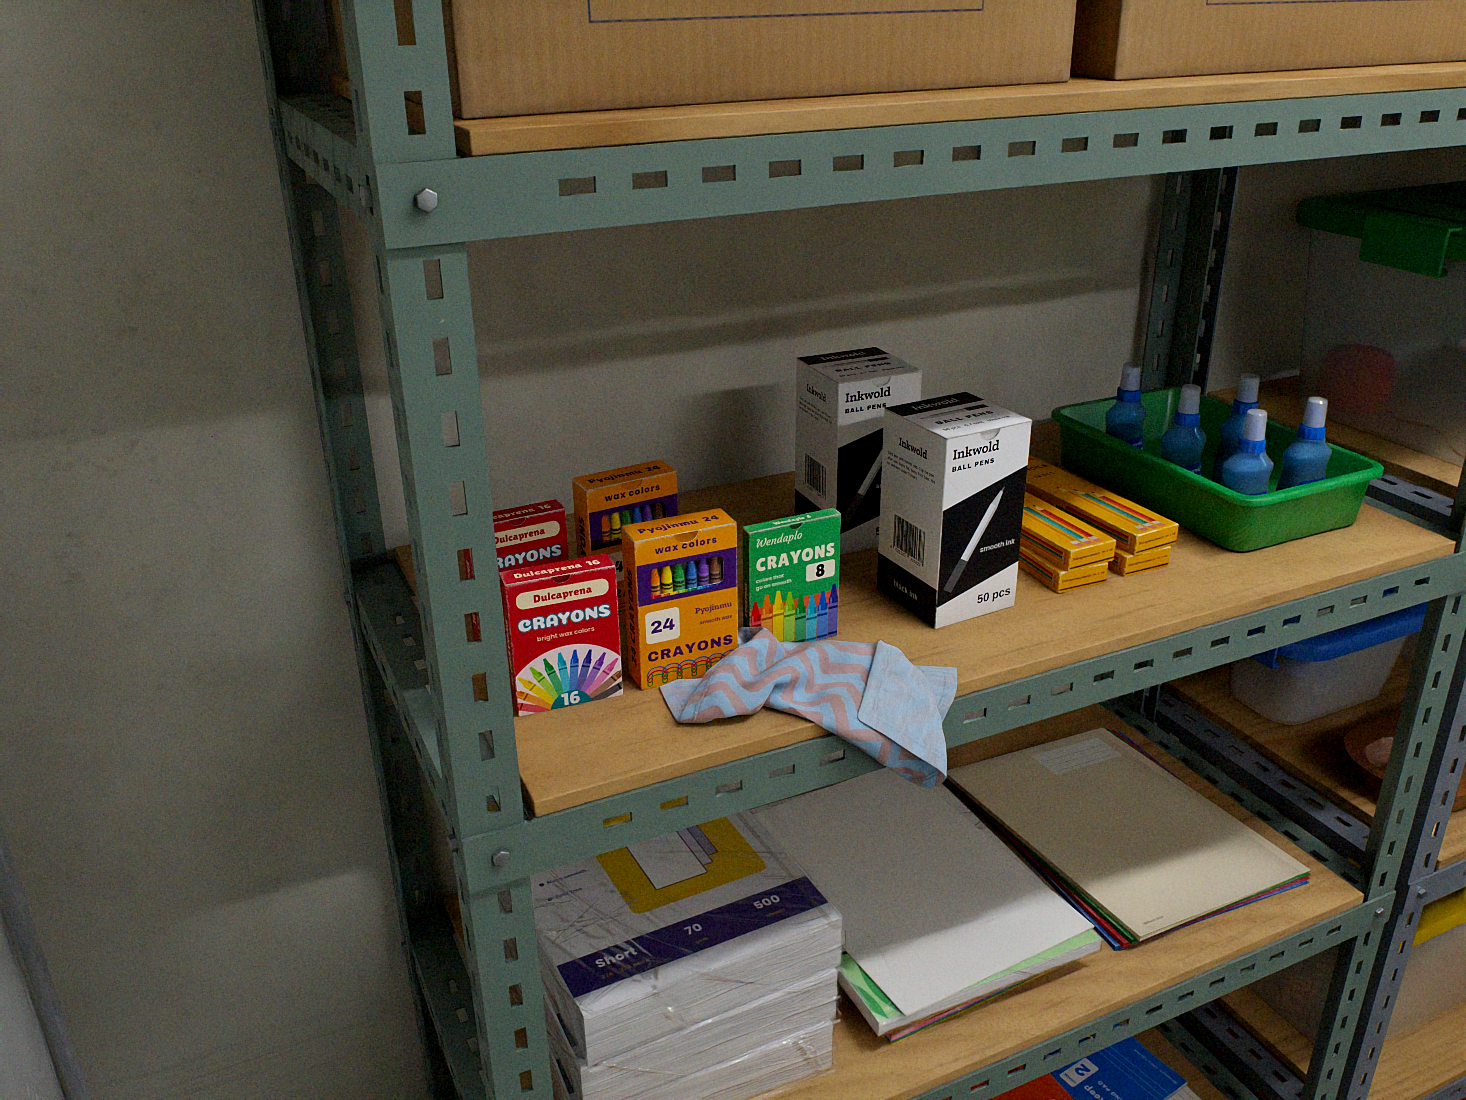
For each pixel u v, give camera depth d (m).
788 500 1.149
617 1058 0.925
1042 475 1.101
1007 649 0.897
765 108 0.647
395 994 1.273
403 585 1.027
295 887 1.174
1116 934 1.155
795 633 0.900
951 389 1.285
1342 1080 1.374
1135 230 1.310
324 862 1.177
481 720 0.703
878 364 1.019
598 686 0.837
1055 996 1.101
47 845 1.053
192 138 0.899
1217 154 0.773
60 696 1.011
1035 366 1.321
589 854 0.770
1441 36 0.885
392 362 0.631
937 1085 1.027
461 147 0.596
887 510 0.946
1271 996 1.599
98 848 1.074
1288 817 1.378
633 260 1.081
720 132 0.631
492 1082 0.819
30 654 0.988
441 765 0.743
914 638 0.913
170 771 1.076
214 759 1.090
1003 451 0.890
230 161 0.916
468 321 0.612
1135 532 0.990
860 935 1.114
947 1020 1.077
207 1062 1.206
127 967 1.130
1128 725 1.489
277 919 1.179
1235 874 1.232
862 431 1.003
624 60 0.639
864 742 0.819
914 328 1.236
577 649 0.819
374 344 1.013
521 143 0.591
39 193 0.871
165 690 1.047
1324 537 1.063
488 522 0.658
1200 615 0.942
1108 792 1.353
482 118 0.622
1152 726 1.507
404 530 1.085
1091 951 1.111
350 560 1.052
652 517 0.922
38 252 0.884
